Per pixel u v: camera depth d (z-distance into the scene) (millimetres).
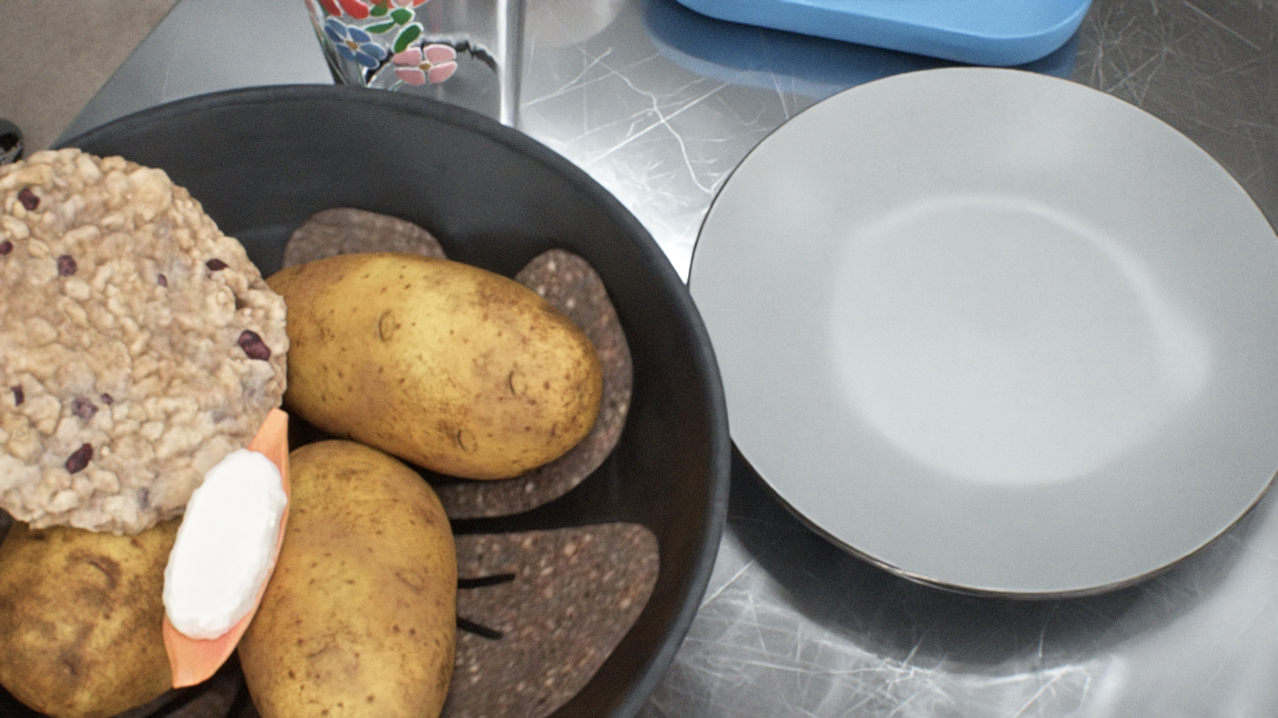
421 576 516
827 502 583
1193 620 582
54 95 1842
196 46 712
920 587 589
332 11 593
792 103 696
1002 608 585
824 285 641
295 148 590
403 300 534
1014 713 565
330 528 518
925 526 585
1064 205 659
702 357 531
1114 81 703
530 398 522
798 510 573
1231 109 696
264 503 494
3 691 510
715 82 701
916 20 716
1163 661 574
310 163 591
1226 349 621
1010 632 580
